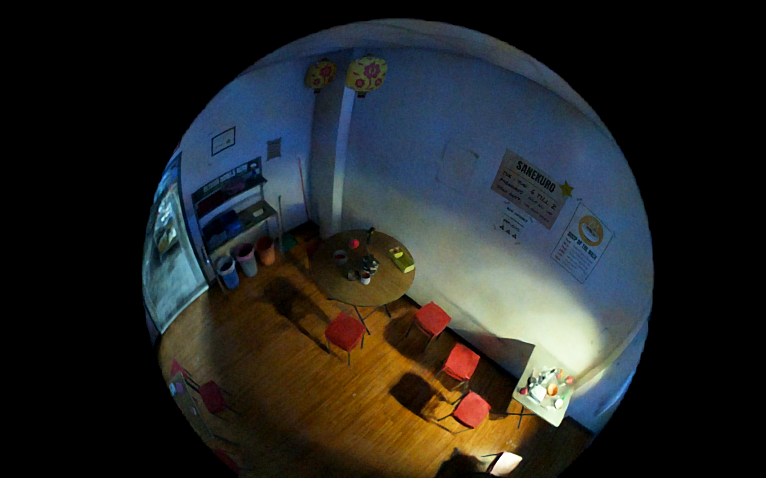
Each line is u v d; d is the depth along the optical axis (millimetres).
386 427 2074
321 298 2952
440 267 2518
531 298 1955
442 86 1429
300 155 2805
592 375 1592
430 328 2395
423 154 1948
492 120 1386
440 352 2751
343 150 2457
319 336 2618
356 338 2190
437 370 2593
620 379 1283
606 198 1044
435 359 2682
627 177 715
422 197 2213
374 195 2594
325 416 2033
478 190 1813
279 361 2306
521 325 2165
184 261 2765
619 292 1224
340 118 2090
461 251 2243
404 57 1378
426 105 1634
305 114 2371
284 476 1374
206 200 1913
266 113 1899
